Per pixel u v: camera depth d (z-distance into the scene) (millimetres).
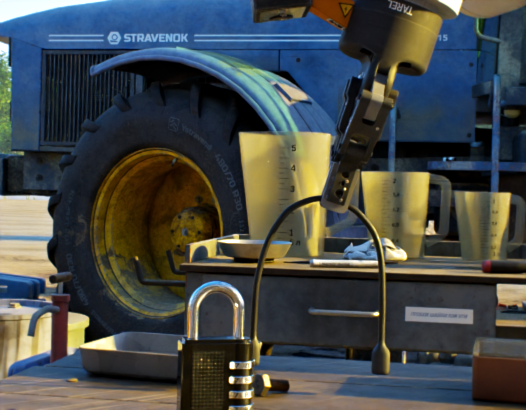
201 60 4513
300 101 4616
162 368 862
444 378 921
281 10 801
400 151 5553
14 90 5770
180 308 4723
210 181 4596
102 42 5671
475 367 824
